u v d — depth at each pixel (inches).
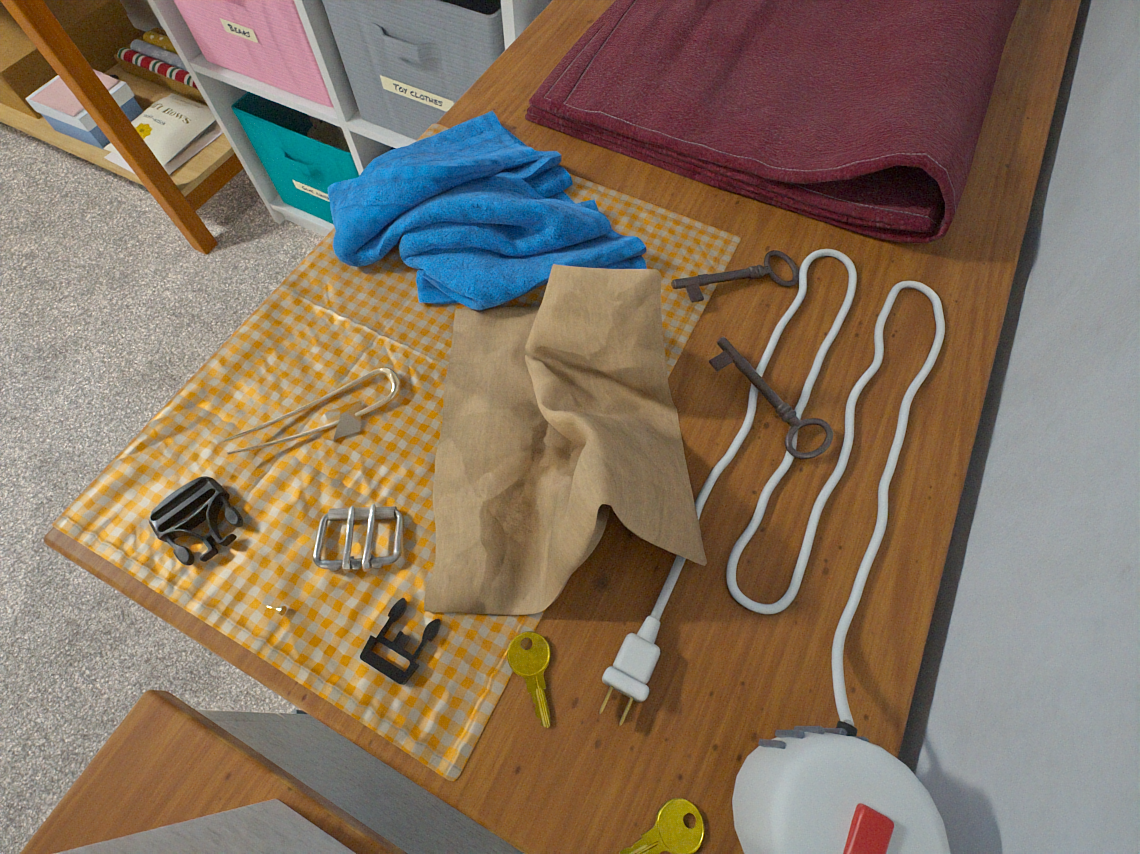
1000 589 13.96
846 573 15.46
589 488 12.49
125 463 16.64
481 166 19.04
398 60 37.98
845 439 17.01
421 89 39.03
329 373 18.11
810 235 20.76
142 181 53.62
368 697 14.07
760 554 15.68
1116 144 18.72
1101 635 10.48
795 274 19.74
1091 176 19.41
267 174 59.05
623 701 14.08
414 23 35.21
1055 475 13.91
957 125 19.84
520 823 12.98
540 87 23.23
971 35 22.74
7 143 68.63
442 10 33.61
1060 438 14.40
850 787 9.95
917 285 19.52
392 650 14.55
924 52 22.23
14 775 40.31
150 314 57.73
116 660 43.61
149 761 13.49
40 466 50.51
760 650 14.61
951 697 13.89
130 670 43.31
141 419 52.56
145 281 59.56
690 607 15.06
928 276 19.95
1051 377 16.09
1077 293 16.81
